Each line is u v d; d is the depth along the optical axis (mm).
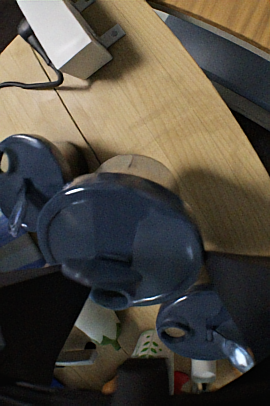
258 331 54
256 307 57
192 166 234
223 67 694
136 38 242
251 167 217
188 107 232
